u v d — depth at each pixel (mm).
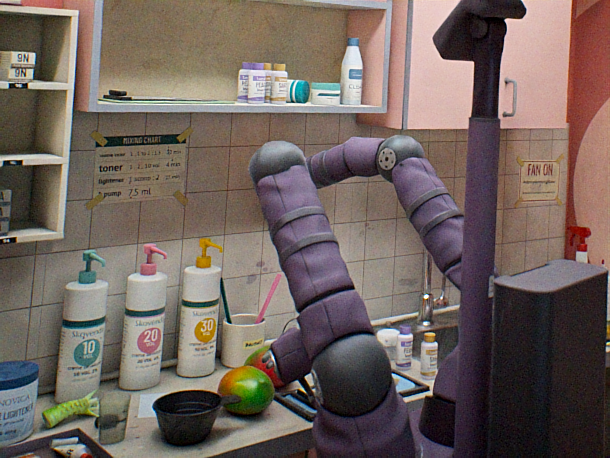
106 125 2050
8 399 1722
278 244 1425
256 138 2292
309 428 1828
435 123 2384
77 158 2012
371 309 2536
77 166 2013
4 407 1719
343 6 2325
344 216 2471
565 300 1305
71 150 2004
